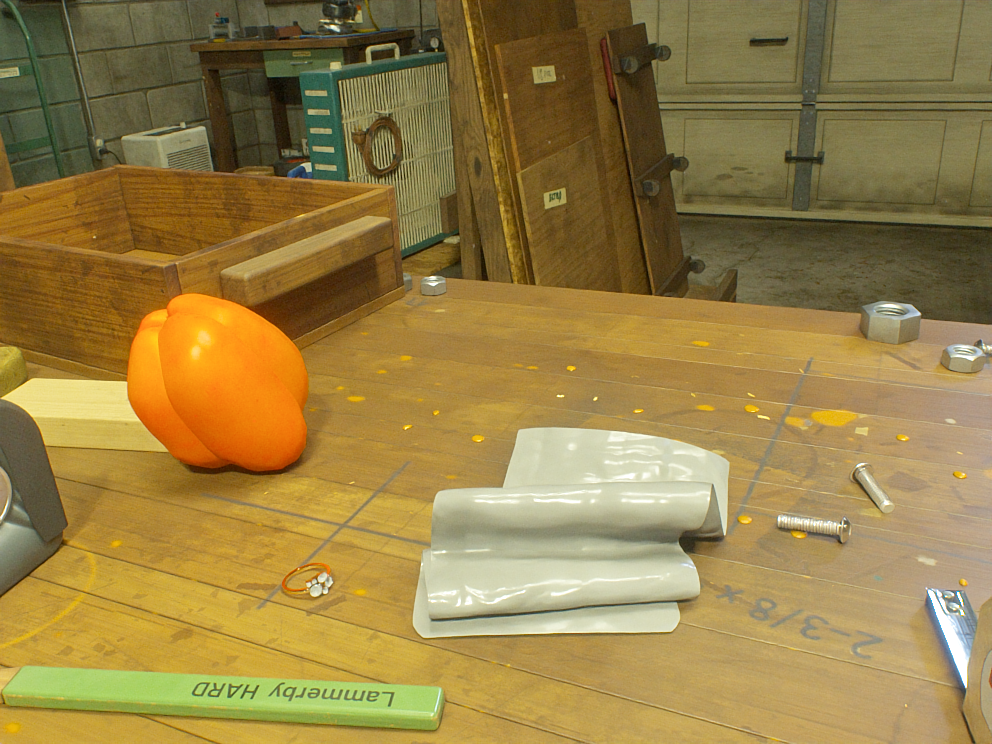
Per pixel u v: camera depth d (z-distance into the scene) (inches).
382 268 25.40
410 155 95.54
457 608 12.34
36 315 22.29
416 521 15.34
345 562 14.35
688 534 14.05
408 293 26.81
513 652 12.20
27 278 21.86
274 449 16.36
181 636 12.90
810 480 15.84
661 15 159.03
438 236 102.31
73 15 157.90
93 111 164.18
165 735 11.18
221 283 20.25
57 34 155.44
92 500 16.60
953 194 150.90
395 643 12.51
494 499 12.77
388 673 11.97
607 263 100.67
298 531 15.25
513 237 82.76
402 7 179.62
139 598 13.78
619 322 23.58
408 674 11.93
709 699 11.22
